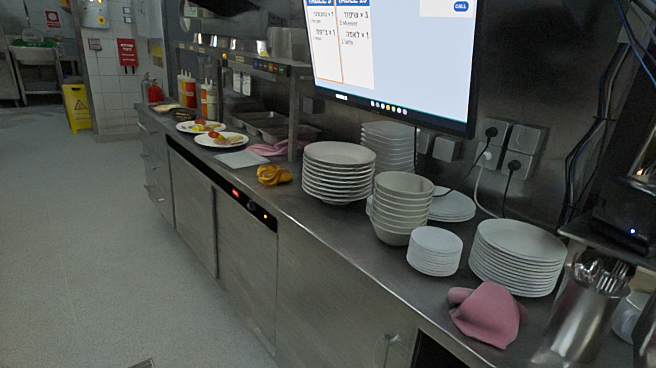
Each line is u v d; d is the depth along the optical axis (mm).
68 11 6248
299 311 1318
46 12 6164
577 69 1106
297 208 1274
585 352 723
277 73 1605
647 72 939
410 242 985
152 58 4434
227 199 1712
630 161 1040
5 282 2131
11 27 5971
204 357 1758
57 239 2567
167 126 2123
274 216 1332
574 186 1169
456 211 1289
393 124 1551
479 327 783
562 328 735
